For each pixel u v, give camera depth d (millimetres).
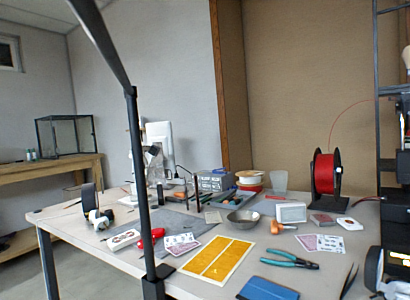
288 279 489
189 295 479
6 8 2087
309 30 1501
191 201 1062
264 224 758
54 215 1039
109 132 2422
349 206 842
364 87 1365
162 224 823
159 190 1037
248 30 1746
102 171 2606
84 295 1599
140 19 1930
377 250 409
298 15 1528
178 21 1693
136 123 485
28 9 2134
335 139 1490
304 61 1541
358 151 1423
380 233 638
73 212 1057
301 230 696
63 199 2464
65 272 1895
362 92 1374
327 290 448
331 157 824
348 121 1435
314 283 470
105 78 2343
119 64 269
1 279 1879
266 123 1753
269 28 1651
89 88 2551
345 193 1494
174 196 1165
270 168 1778
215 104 1591
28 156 2350
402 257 466
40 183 2491
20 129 2360
